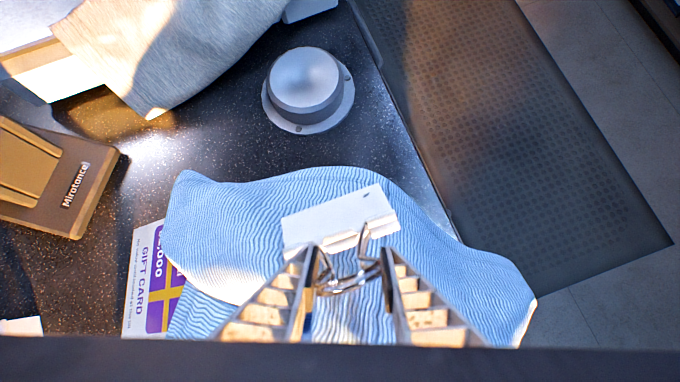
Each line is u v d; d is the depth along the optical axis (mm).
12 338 70
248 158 390
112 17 336
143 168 393
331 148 388
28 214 365
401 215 299
